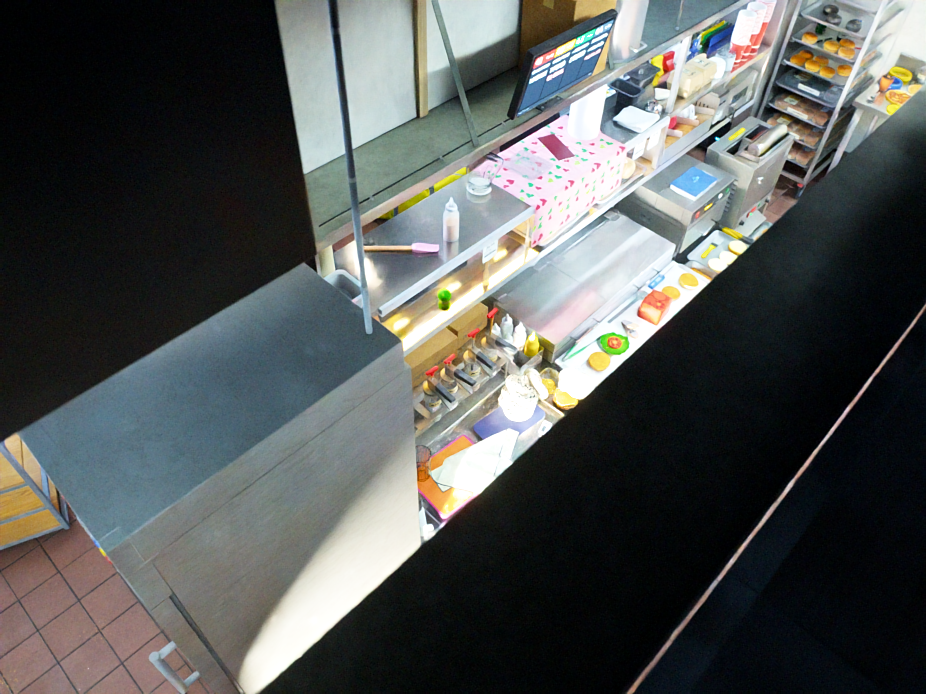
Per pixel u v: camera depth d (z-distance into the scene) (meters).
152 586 1.551
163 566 1.541
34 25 0.642
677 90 3.295
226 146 0.864
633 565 0.737
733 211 4.020
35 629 3.266
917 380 1.051
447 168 2.350
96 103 0.721
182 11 0.734
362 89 2.304
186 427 1.574
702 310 0.979
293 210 1.002
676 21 3.114
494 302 3.266
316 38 2.068
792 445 0.839
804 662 0.784
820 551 0.871
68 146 0.724
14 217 0.723
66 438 1.547
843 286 1.018
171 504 1.452
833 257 1.058
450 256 2.679
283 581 1.985
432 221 2.808
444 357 3.120
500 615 0.700
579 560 0.740
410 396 1.938
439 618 0.697
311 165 2.324
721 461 0.822
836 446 0.971
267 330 1.766
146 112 0.766
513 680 0.661
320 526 1.968
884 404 1.020
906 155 1.239
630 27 2.759
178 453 1.531
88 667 3.165
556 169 3.052
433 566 0.731
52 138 0.708
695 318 0.969
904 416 1.007
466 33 2.513
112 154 0.764
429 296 2.976
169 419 1.587
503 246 3.191
